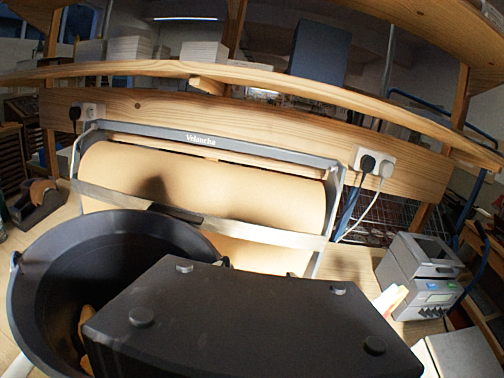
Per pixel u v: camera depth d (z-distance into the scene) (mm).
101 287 338
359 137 562
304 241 412
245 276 72
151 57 379
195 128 600
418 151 551
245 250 447
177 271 66
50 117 628
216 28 4324
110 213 338
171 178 433
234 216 422
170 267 68
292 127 574
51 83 618
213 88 459
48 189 550
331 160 476
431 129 312
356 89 516
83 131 454
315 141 581
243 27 4950
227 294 58
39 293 182
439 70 2557
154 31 4190
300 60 323
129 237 358
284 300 58
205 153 624
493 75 333
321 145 583
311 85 316
